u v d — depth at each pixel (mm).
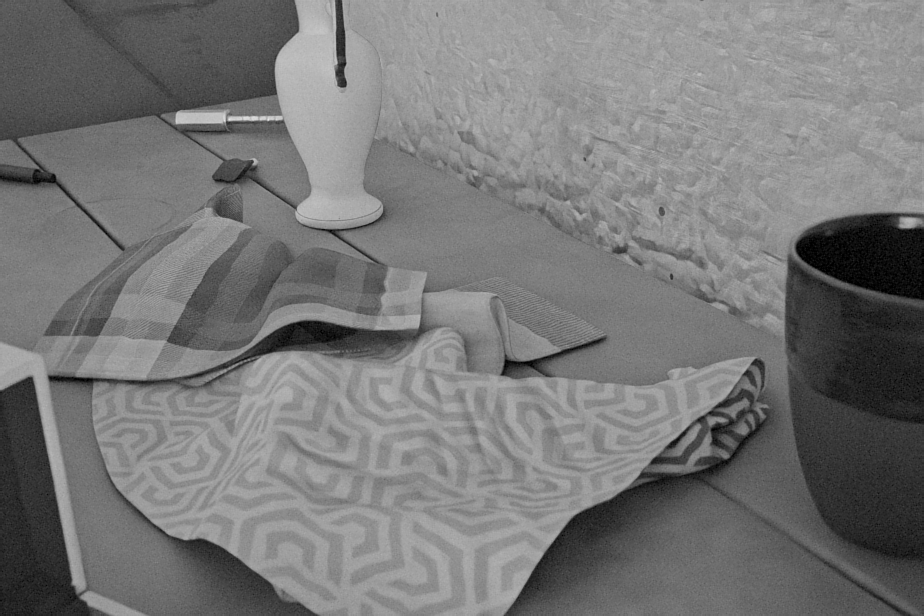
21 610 346
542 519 384
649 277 609
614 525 416
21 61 987
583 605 378
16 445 347
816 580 385
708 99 669
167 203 736
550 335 545
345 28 657
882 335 348
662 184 722
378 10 980
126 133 878
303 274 545
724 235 687
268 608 382
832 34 583
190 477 446
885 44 558
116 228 699
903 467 365
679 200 713
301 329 557
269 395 443
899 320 344
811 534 408
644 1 699
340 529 388
